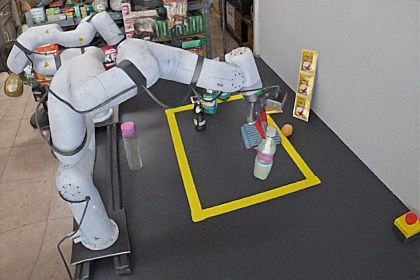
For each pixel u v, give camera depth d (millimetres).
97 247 859
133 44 726
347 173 1206
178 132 1456
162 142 1396
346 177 1187
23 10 4604
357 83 1228
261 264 877
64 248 1729
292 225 1006
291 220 1025
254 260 891
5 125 2839
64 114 701
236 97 1709
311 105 1594
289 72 1772
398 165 1061
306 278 821
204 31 2348
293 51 1689
